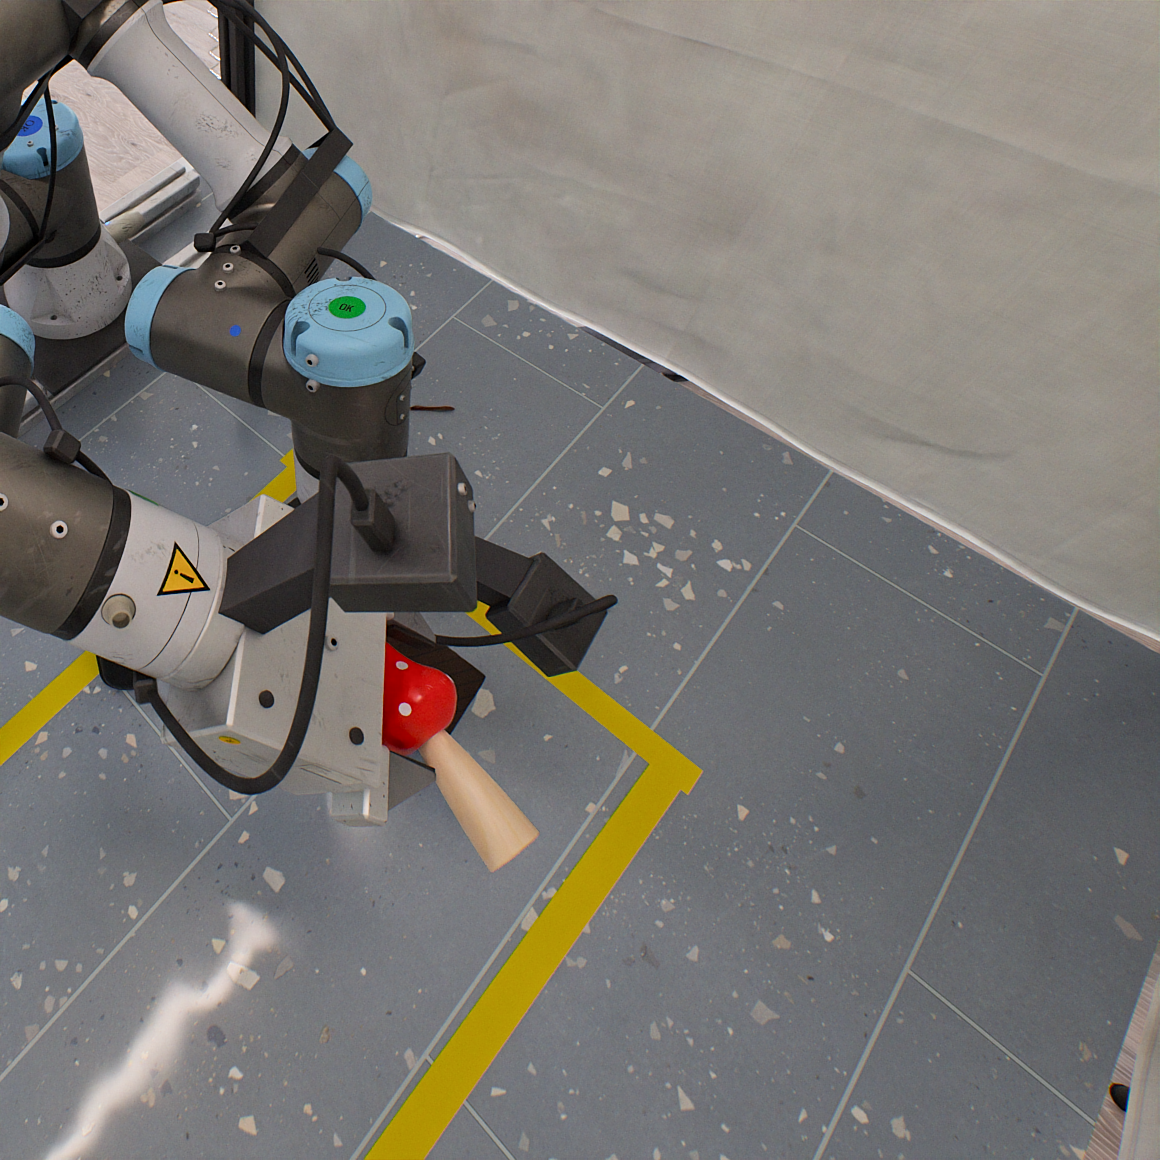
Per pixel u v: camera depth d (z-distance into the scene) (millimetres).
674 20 579
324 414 410
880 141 529
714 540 651
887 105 516
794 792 538
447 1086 467
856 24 505
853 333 608
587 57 642
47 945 529
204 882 541
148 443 767
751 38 552
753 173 601
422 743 355
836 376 636
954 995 469
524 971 495
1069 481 555
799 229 599
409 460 258
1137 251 463
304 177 496
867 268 577
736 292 665
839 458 670
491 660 611
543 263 791
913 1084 448
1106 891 490
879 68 509
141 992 508
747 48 557
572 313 802
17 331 449
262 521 345
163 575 307
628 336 770
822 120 549
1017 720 551
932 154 511
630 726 573
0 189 660
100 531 303
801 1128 442
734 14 551
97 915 536
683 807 540
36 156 662
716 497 673
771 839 524
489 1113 458
